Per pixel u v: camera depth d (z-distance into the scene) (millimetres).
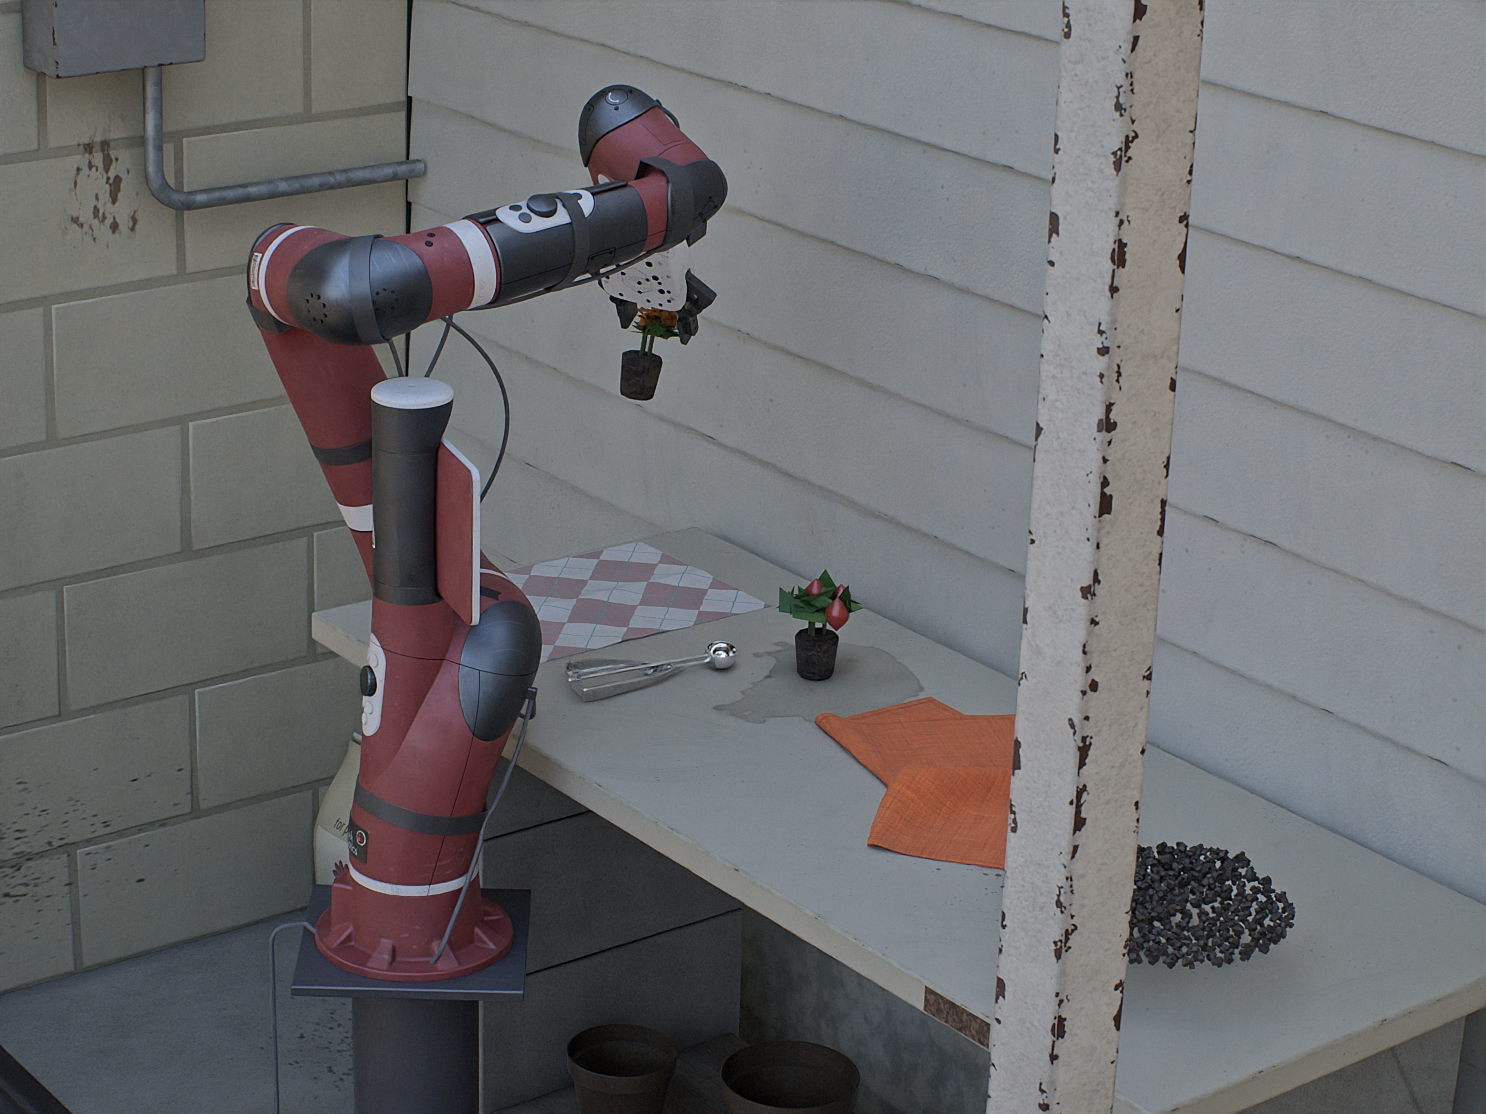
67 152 4136
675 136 3355
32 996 4456
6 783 4361
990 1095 2060
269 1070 4293
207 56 4221
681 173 3303
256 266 3218
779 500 3933
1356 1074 2936
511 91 4231
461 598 3140
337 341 3138
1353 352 3131
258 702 4588
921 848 3167
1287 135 3148
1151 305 1850
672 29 3920
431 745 3232
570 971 3815
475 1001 3385
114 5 4000
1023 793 1977
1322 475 3197
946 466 3665
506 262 3175
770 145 3812
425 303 3133
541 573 3855
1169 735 3447
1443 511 3077
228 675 4543
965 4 3482
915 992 2923
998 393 3566
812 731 3439
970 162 3536
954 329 3609
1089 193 1828
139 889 4554
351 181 4359
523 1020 3791
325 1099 4227
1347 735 3240
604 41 4036
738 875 3114
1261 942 3001
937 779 3236
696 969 3944
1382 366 3103
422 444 3145
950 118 3540
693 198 3305
